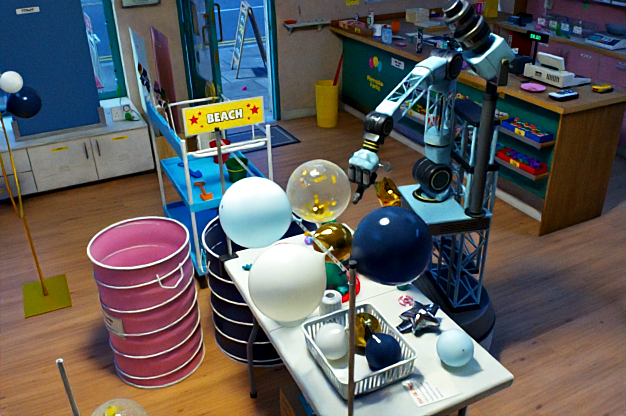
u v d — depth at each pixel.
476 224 2.425
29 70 4.251
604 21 5.203
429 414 1.634
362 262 1.325
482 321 2.696
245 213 1.441
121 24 4.985
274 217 1.458
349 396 1.486
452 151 2.526
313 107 6.151
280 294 1.321
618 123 3.741
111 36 5.116
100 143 4.585
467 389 1.707
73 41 4.303
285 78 5.882
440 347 1.761
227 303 2.727
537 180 3.940
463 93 4.433
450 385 1.722
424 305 1.954
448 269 2.731
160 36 4.733
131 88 5.250
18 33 4.113
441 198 2.517
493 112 2.201
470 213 2.416
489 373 1.762
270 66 5.846
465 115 2.376
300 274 1.331
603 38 4.900
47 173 4.500
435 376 1.756
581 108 3.490
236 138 5.620
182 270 2.536
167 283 2.525
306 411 2.329
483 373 1.763
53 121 4.480
